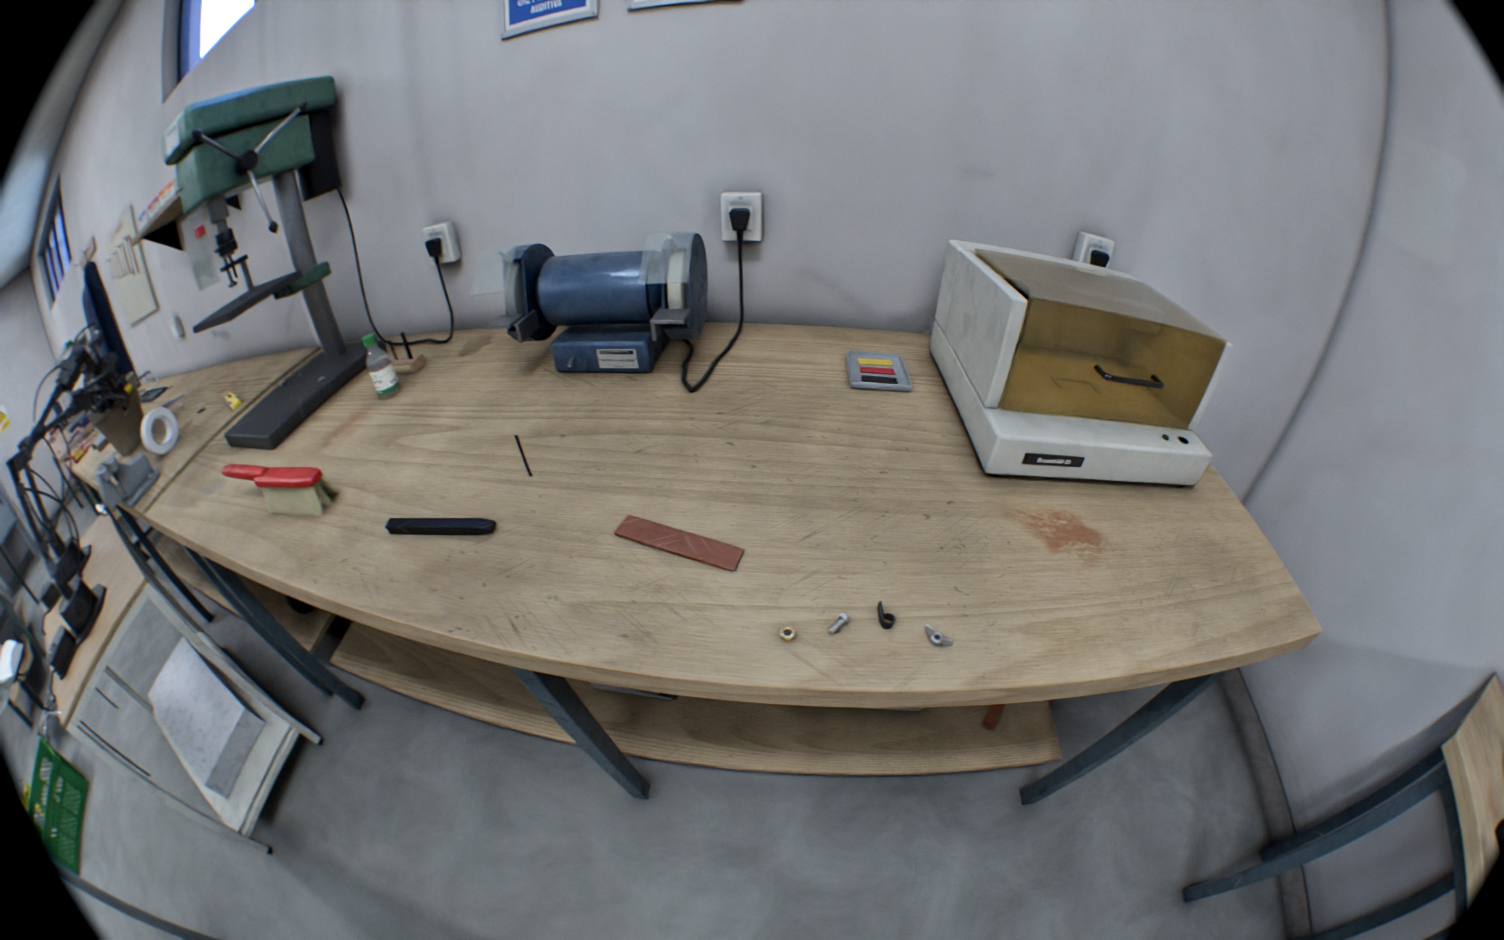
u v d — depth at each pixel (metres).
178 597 1.116
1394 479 0.528
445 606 0.405
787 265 0.871
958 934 0.708
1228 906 0.538
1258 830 0.676
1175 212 0.684
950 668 0.376
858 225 0.810
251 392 0.808
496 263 0.880
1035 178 0.709
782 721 1.006
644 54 0.623
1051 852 0.831
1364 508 0.632
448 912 0.660
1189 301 0.796
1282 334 0.781
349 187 0.732
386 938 0.542
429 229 0.792
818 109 0.681
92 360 0.310
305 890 0.540
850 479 0.571
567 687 0.616
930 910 0.765
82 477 0.501
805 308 0.925
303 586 0.395
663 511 0.524
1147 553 0.468
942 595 0.438
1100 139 0.634
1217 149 0.572
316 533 0.462
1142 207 0.697
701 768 1.063
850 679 0.372
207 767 0.525
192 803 0.519
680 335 0.731
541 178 0.767
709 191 0.786
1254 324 0.788
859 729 0.989
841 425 0.661
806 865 0.873
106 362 0.369
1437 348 0.351
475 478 0.560
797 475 0.575
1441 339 0.333
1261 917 0.453
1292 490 0.922
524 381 0.761
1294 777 0.658
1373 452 0.606
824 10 0.565
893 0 0.540
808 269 0.873
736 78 0.652
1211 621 0.383
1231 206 0.637
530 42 0.590
